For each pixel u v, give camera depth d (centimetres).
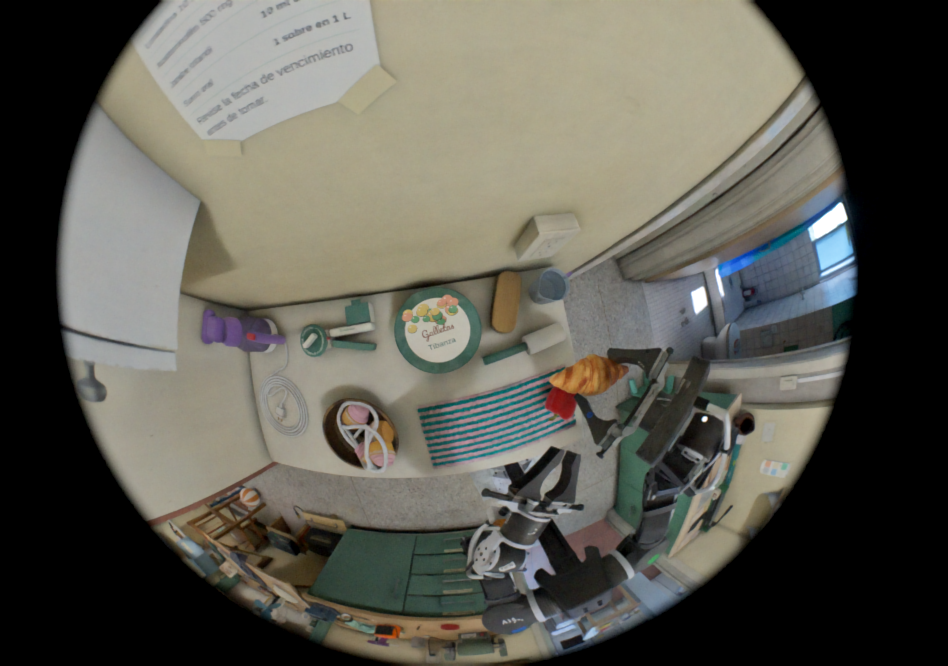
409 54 8.4
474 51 8.7
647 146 16.4
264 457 37.2
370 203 21.4
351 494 97.2
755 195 34.9
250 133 9.2
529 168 20.1
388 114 12.2
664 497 14.2
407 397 48.8
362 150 14.7
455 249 37.8
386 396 48.6
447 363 45.4
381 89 10.1
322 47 6.4
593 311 141.9
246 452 31.6
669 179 22.2
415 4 5.6
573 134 15.7
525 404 48.4
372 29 6.3
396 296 56.0
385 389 49.1
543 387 49.6
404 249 34.2
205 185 10.8
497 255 44.5
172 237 8.5
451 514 96.4
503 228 32.8
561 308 56.1
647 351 23.2
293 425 43.7
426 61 9.1
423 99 11.7
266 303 50.2
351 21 5.5
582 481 102.7
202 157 8.4
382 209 22.9
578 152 18.0
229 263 24.4
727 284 138.3
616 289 147.0
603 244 49.4
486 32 7.6
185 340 26.1
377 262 37.3
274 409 44.4
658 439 11.8
